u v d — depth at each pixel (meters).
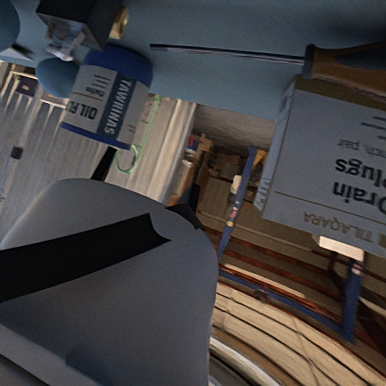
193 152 7.053
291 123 0.175
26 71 4.462
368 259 7.887
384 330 5.011
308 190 0.159
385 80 0.096
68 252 0.057
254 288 5.603
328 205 0.151
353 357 3.671
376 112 0.155
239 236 10.391
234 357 2.431
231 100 0.317
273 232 9.777
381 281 7.603
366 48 0.103
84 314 0.052
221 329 3.211
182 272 0.067
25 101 4.924
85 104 0.246
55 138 4.279
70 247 0.059
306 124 0.171
